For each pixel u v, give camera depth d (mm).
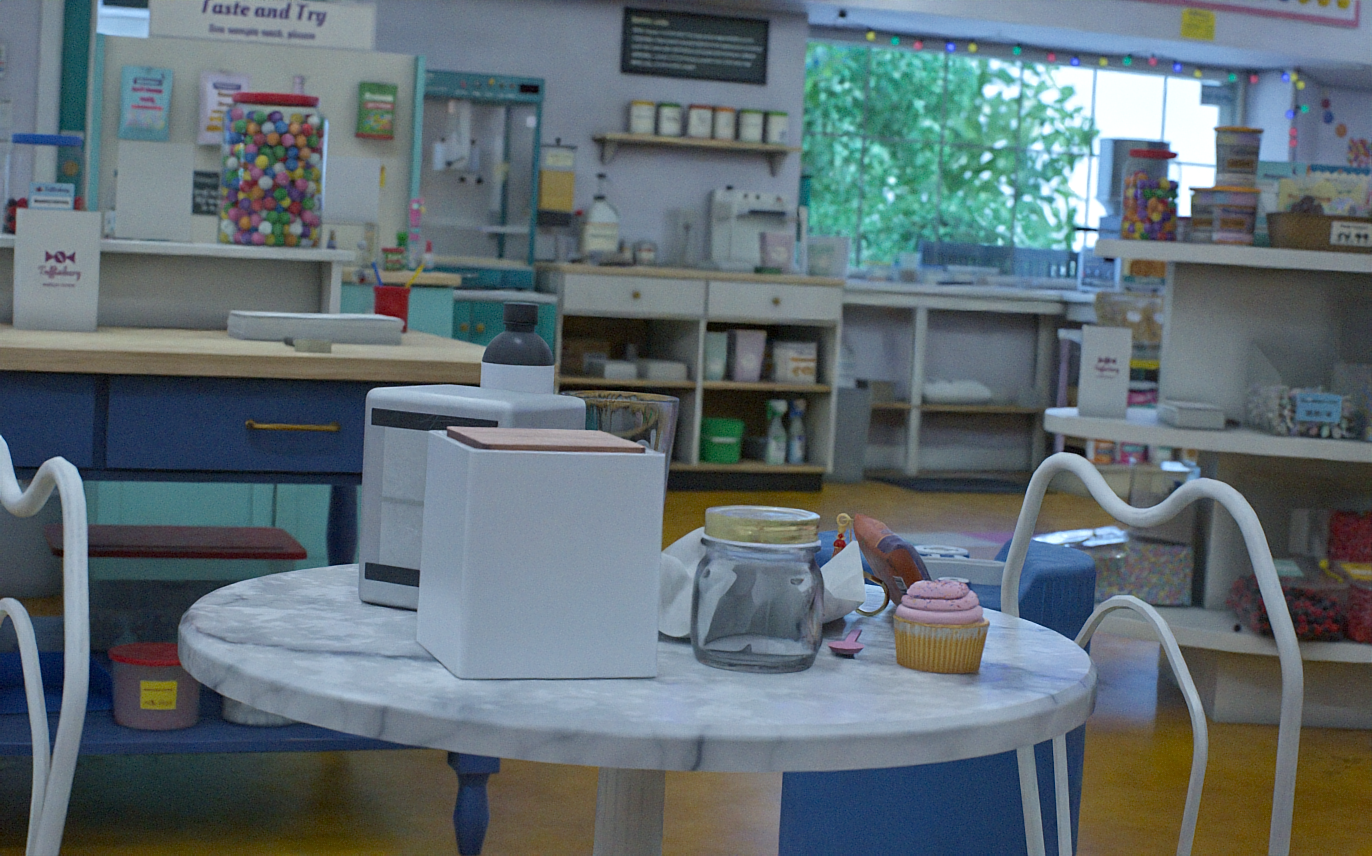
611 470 1328
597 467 1325
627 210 9413
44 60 8530
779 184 9634
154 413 3315
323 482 3431
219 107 5891
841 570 1585
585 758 1223
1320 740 4802
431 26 9051
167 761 4089
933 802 2481
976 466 10511
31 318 3662
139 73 5831
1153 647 5896
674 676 1358
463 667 1311
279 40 6038
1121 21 9612
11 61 8502
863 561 2504
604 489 1327
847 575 1575
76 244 3679
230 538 4227
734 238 9484
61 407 3267
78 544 1245
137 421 3308
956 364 10436
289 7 6038
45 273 3663
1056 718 1355
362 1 8944
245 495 5659
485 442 1317
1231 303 5150
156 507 5585
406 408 1525
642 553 1338
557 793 4031
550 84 9245
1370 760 4620
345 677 1299
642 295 8795
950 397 10209
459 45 9098
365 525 1548
